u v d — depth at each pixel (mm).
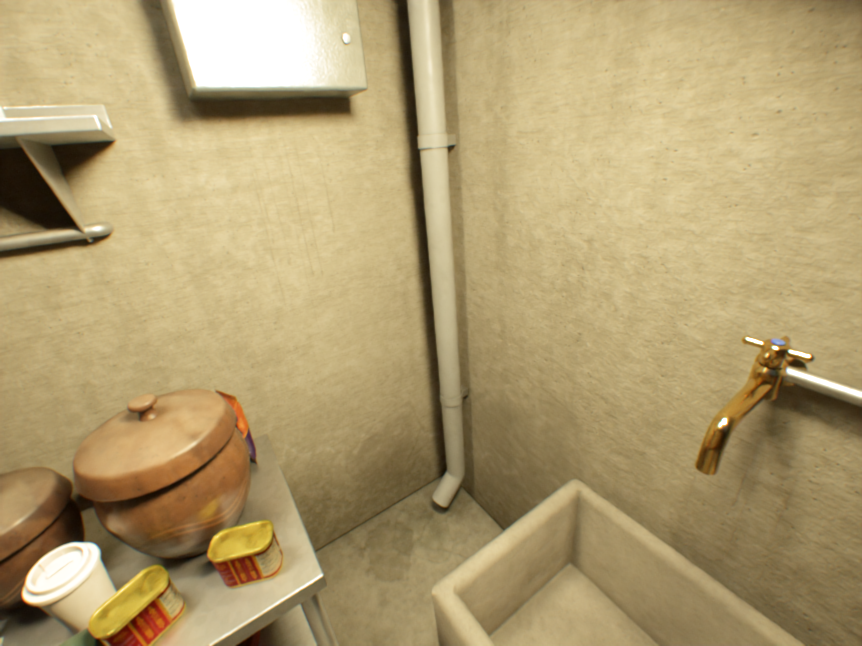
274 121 829
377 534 1334
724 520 637
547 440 970
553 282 797
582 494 825
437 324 1080
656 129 547
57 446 791
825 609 545
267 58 682
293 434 1104
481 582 702
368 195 1004
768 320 503
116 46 656
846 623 527
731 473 604
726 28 449
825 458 494
